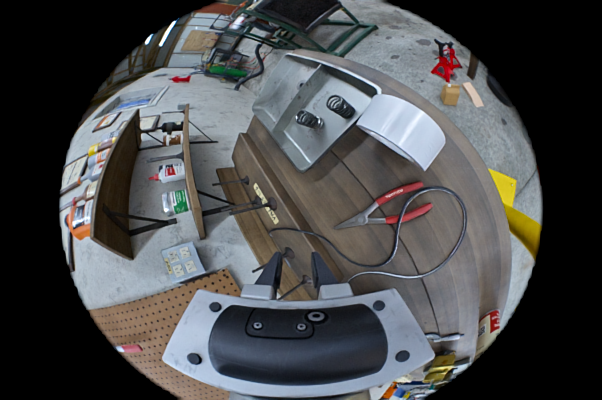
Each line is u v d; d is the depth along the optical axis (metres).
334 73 0.178
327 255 0.327
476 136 0.333
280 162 0.374
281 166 0.375
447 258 0.143
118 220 0.169
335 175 0.271
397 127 0.095
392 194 0.192
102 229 0.089
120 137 0.148
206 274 0.335
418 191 0.166
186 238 0.357
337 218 0.294
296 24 0.311
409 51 0.304
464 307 0.096
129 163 0.260
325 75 0.199
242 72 1.633
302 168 0.286
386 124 0.100
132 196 0.277
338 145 0.247
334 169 0.269
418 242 0.184
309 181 0.321
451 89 0.246
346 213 0.276
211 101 0.932
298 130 0.300
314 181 0.311
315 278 0.090
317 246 0.327
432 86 0.402
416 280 0.190
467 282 0.107
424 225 0.173
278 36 0.586
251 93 1.708
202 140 0.616
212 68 1.214
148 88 0.493
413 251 0.192
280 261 0.107
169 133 0.421
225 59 1.880
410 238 0.194
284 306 0.052
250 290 0.068
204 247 0.379
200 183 0.490
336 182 0.274
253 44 1.373
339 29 0.475
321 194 0.307
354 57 0.652
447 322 0.117
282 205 0.352
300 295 0.435
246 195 0.566
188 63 1.584
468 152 0.094
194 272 0.284
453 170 0.122
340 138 0.229
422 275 0.178
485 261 0.083
